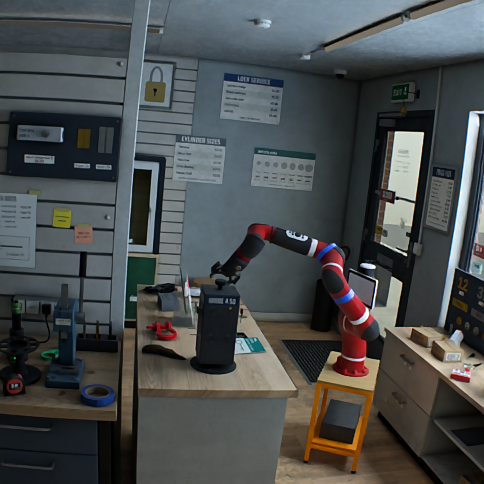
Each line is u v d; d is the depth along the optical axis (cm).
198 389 170.8
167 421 171.4
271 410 177.8
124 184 206.9
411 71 397.6
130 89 199.6
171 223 490.4
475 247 327.3
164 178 442.5
